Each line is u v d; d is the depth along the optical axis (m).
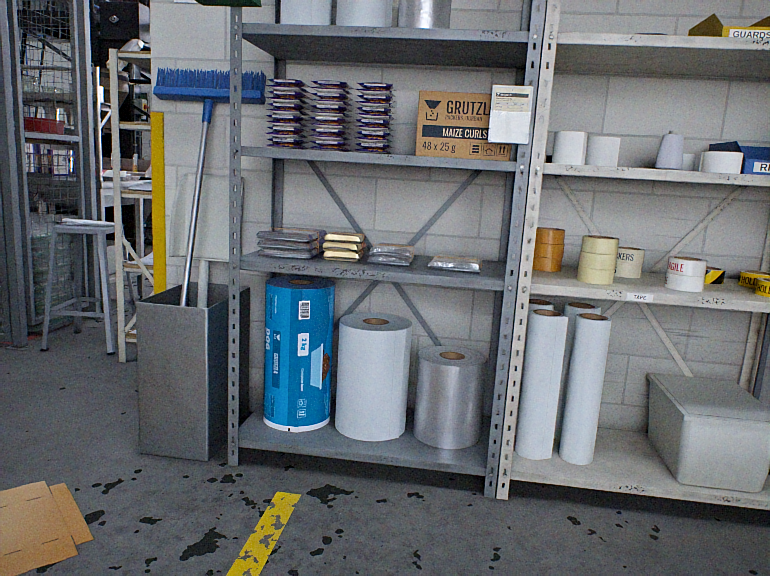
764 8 2.006
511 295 1.847
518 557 1.681
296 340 2.082
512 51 1.849
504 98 1.734
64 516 1.744
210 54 2.284
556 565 1.656
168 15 2.277
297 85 2.015
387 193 2.292
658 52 1.743
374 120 1.957
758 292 1.868
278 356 2.111
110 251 4.051
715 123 2.092
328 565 1.601
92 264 3.729
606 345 1.960
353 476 2.067
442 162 1.805
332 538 1.717
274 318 2.095
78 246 3.365
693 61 1.840
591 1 2.072
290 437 2.108
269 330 2.123
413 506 1.904
